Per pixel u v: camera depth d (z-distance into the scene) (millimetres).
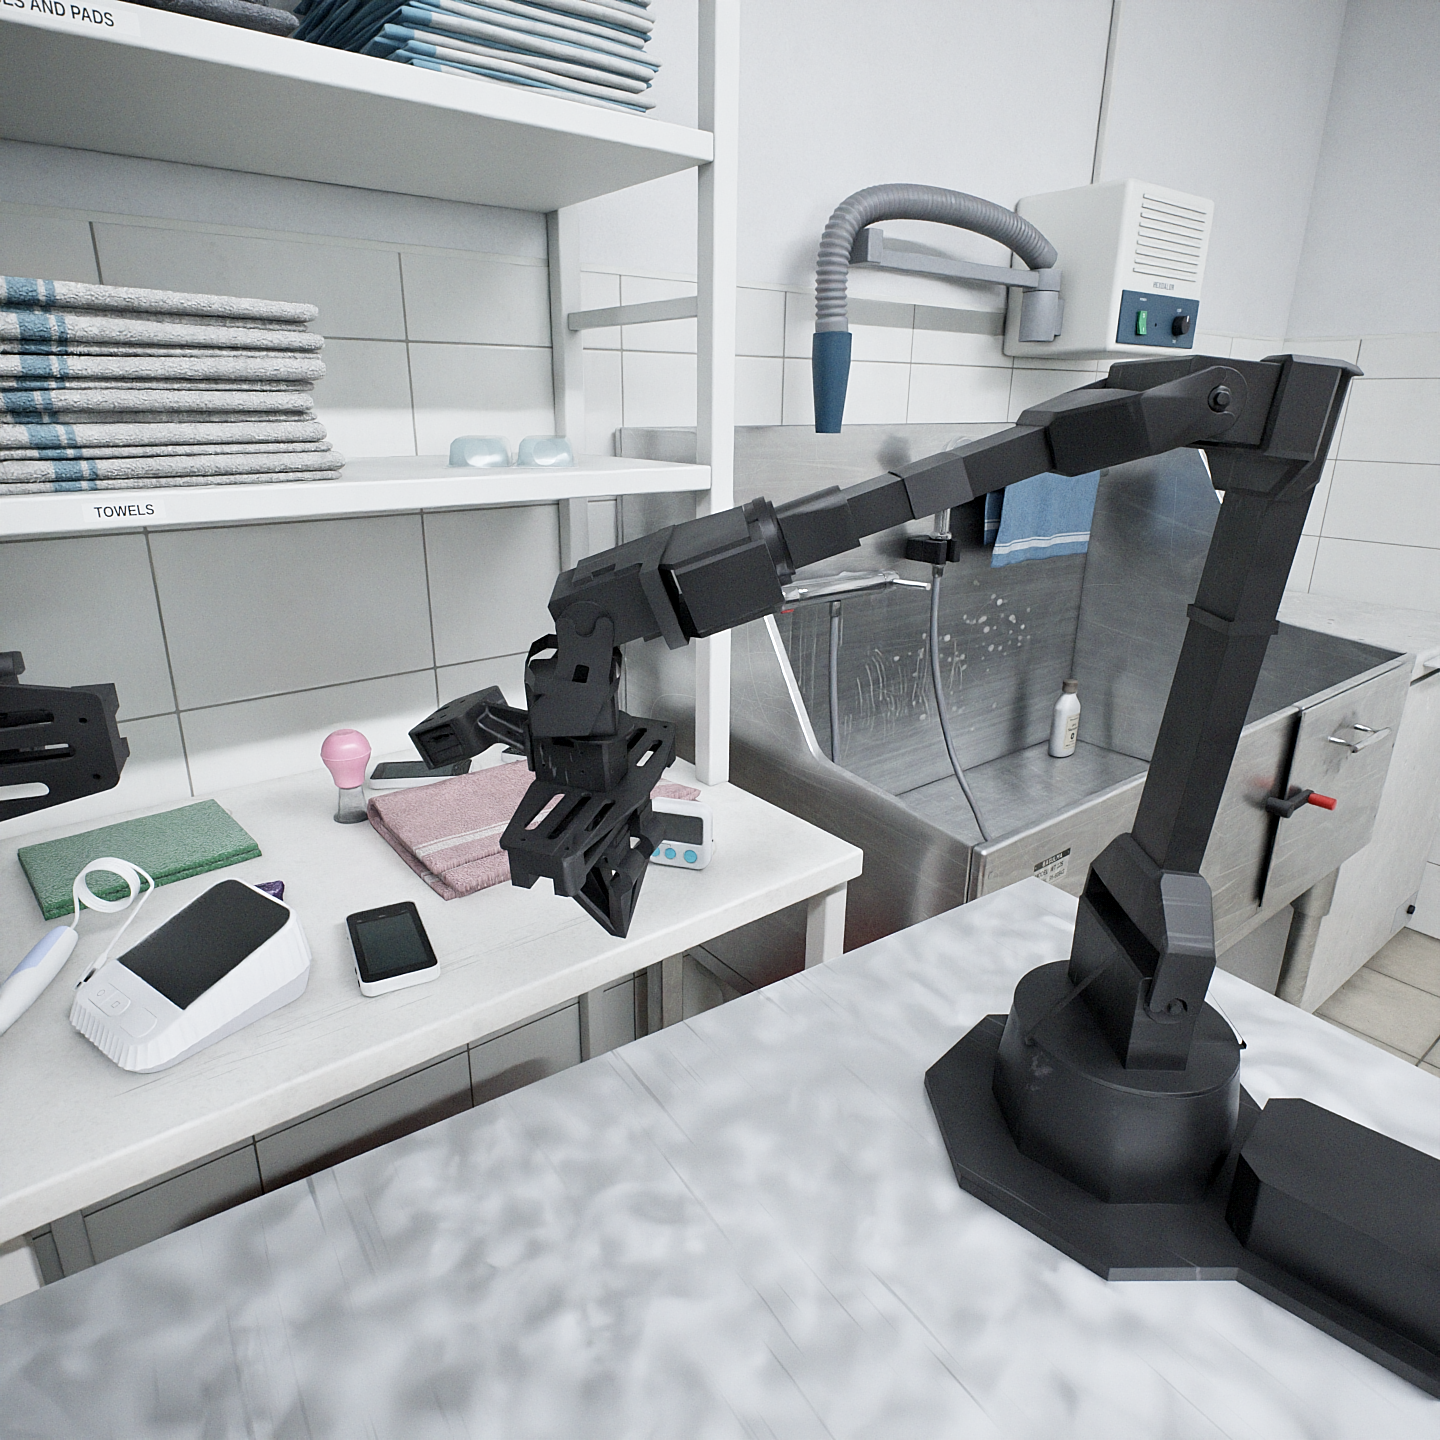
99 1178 554
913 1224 505
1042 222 1629
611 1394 418
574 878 462
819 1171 539
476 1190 525
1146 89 1822
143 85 679
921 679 1809
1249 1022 672
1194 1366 432
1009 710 2031
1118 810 1050
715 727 1070
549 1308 457
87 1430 402
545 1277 473
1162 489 1906
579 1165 542
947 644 1833
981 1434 403
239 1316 452
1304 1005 1999
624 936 565
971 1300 463
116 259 897
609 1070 619
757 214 1337
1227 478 460
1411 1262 427
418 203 1052
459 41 750
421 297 1080
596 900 549
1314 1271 459
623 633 459
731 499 1001
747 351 1386
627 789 509
